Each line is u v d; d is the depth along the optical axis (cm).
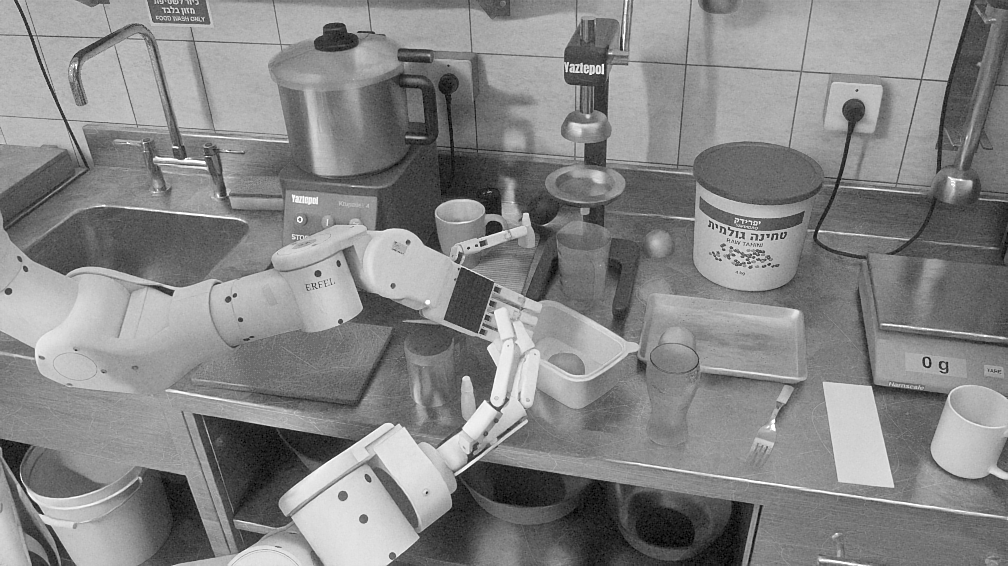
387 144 138.4
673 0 146.4
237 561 66.9
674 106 157.1
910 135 149.0
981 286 132.0
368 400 125.8
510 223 167.2
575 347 133.7
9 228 173.4
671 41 150.5
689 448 115.4
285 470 159.0
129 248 185.1
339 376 128.6
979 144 146.7
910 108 146.4
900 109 146.9
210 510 153.3
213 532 157.1
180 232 178.8
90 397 144.2
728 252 142.0
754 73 150.0
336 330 138.2
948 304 128.4
